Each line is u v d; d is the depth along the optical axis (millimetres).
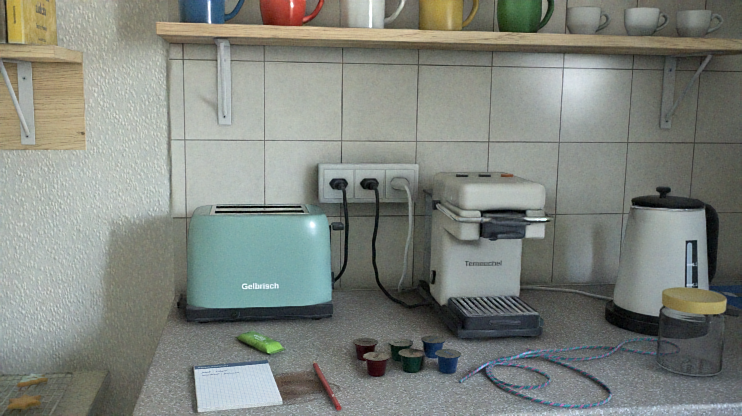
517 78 1505
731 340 1235
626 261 1292
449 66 1481
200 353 1133
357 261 1511
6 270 1419
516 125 1520
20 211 1407
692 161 1590
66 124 1387
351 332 1244
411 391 1001
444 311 1277
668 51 1422
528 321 1201
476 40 1278
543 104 1522
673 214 1237
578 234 1576
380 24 1294
